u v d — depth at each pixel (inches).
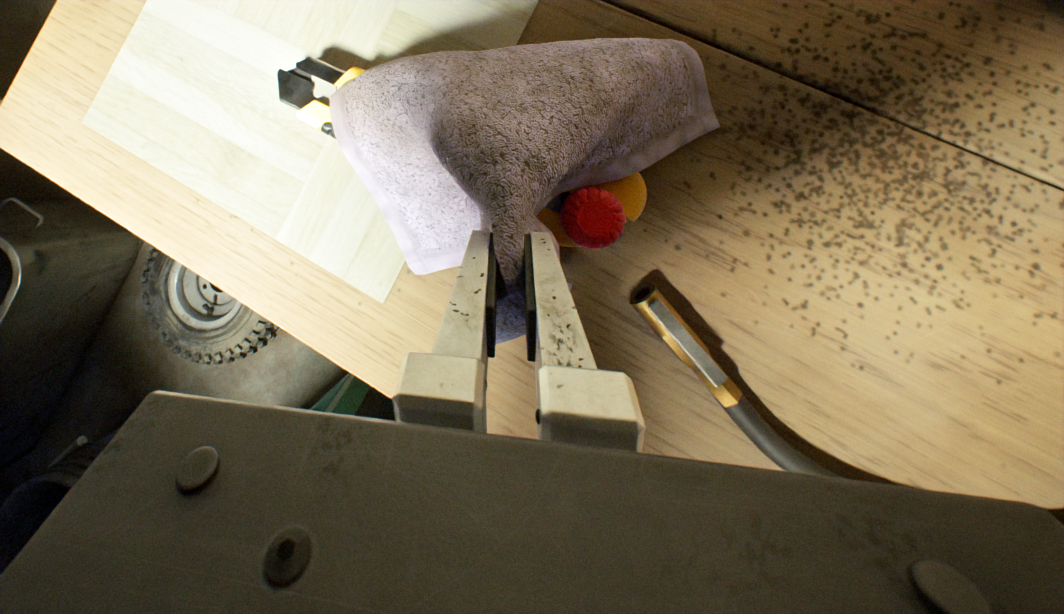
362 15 8.80
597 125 5.97
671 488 2.36
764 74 7.61
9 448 39.25
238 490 2.52
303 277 8.49
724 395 6.81
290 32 9.01
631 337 7.51
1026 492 6.49
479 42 8.38
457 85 6.18
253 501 2.46
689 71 7.22
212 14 9.33
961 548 2.04
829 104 7.41
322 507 2.41
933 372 6.81
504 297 4.99
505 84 6.23
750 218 7.42
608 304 7.62
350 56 8.75
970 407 6.69
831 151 7.33
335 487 2.49
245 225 8.78
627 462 2.49
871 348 6.97
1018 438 6.57
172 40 9.41
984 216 6.92
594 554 2.13
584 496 2.35
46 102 9.80
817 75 7.48
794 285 7.22
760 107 7.57
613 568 2.07
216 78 9.16
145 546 2.30
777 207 7.36
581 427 2.88
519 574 2.08
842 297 7.10
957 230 6.95
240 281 8.68
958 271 6.89
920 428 6.76
